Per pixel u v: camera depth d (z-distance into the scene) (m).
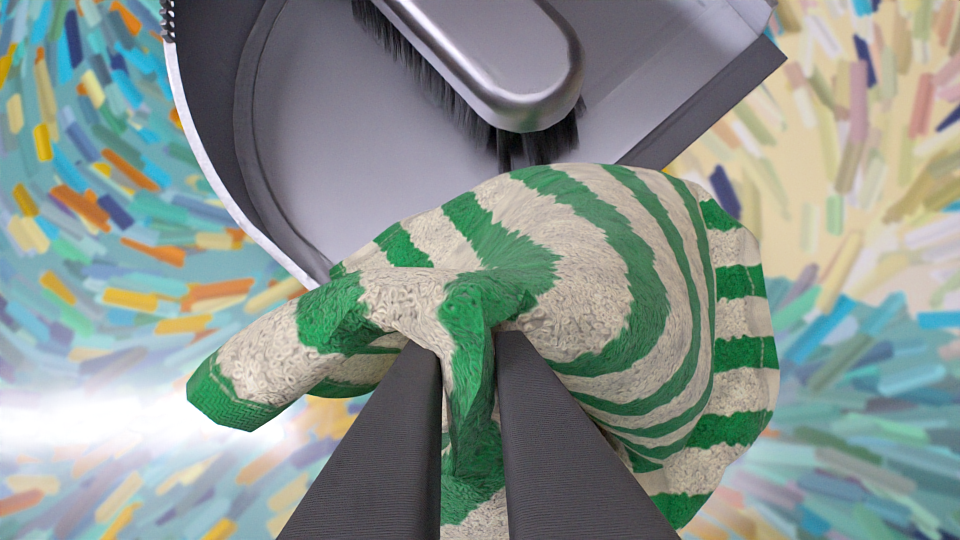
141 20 0.393
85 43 0.393
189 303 0.349
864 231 0.325
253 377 0.123
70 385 0.345
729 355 0.310
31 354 0.351
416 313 0.108
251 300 0.346
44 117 0.384
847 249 0.324
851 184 0.331
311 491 0.085
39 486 0.334
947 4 0.348
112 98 0.382
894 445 0.302
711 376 0.223
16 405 0.345
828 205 0.330
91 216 0.366
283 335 0.120
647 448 0.234
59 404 0.343
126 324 0.350
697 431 0.299
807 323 0.318
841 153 0.335
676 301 0.178
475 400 0.103
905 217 0.325
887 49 0.346
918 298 0.315
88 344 0.349
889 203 0.327
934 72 0.340
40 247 0.365
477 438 0.111
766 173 0.336
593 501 0.080
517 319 0.115
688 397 0.196
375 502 0.082
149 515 0.326
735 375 0.306
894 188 0.329
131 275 0.356
